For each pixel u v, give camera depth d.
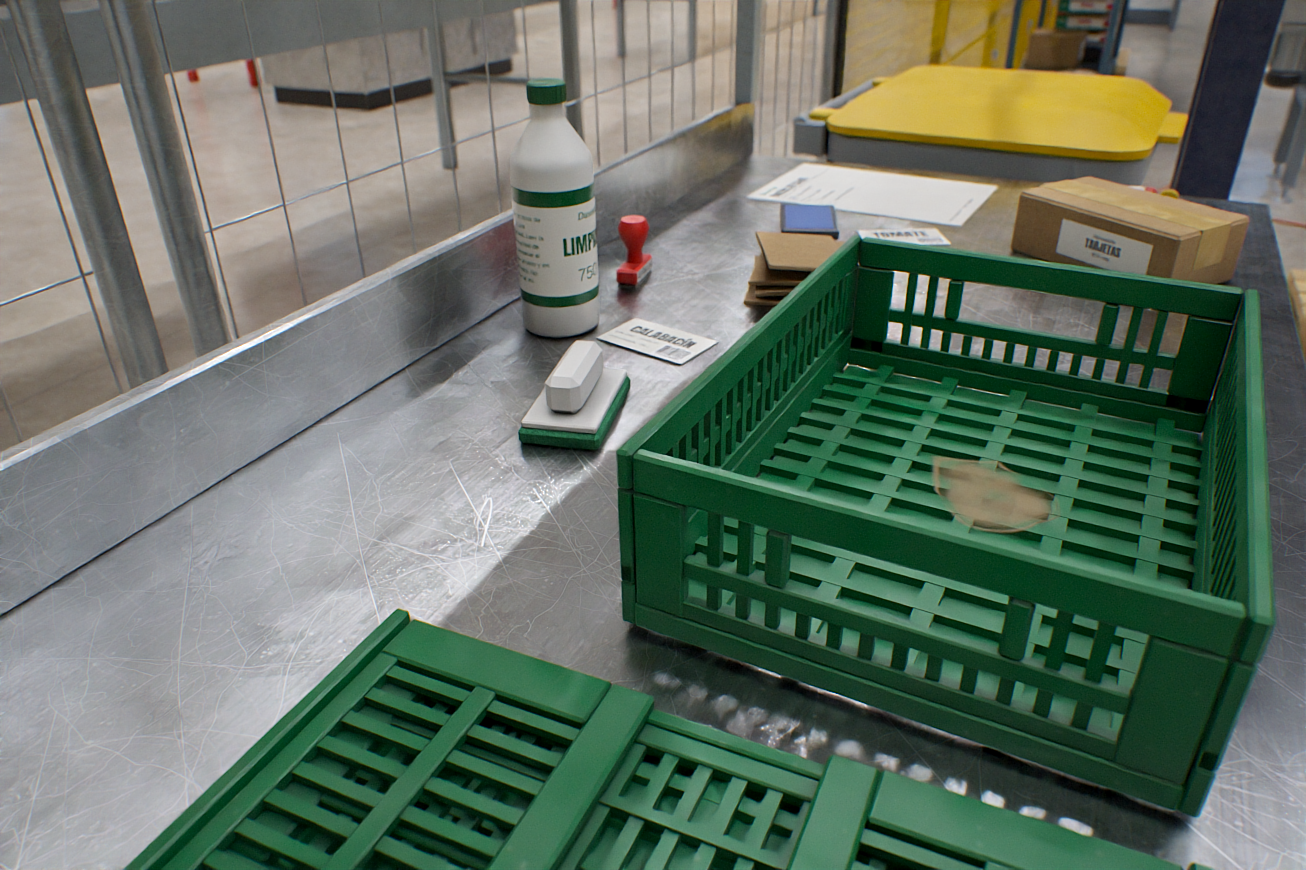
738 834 0.427
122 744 0.484
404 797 0.417
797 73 7.344
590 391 0.761
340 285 3.467
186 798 0.455
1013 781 0.456
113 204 0.851
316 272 3.591
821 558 0.600
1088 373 0.836
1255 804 0.442
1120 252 0.997
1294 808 0.440
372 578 0.599
